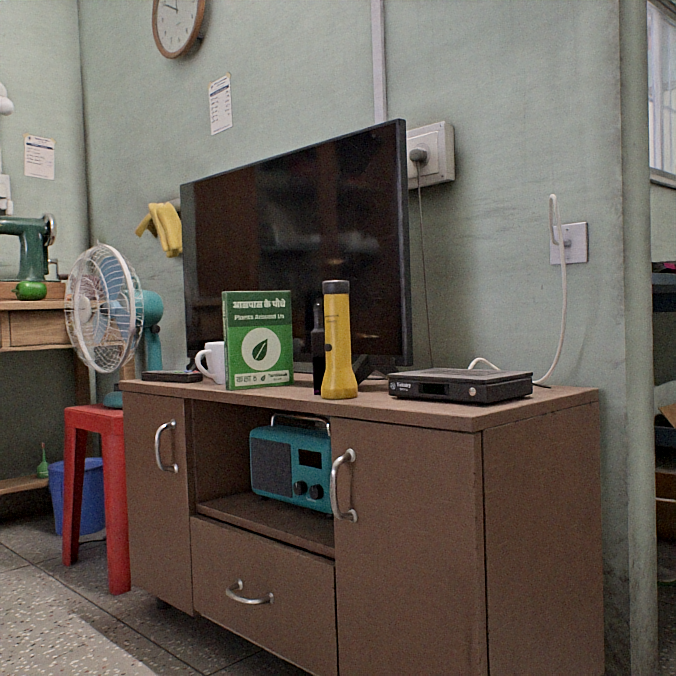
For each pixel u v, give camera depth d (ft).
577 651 3.584
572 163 3.918
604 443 3.867
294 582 3.860
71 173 8.402
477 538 2.951
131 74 7.564
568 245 3.912
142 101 7.419
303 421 5.371
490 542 3.009
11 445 7.918
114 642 4.782
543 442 3.330
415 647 3.229
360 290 4.154
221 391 4.260
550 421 3.378
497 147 4.269
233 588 4.184
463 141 4.449
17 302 6.552
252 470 4.686
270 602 4.008
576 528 3.572
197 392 4.455
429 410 3.118
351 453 3.453
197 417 4.692
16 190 7.949
